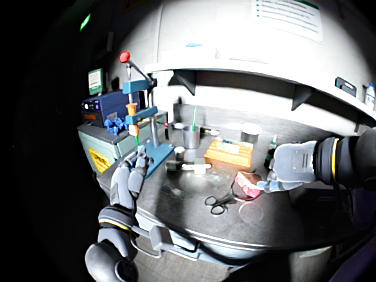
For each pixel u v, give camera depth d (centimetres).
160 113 74.9
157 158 44.0
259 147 57.1
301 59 46.8
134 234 12.0
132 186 16.4
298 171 15.7
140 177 18.0
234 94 67.7
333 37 30.0
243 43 52.9
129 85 29.0
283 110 63.2
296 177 16.0
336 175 10.3
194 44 42.3
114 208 12.3
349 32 19.9
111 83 86.9
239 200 31.0
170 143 56.3
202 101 74.5
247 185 32.4
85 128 54.5
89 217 77.9
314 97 53.5
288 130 63.8
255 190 31.3
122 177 16.5
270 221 25.7
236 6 41.5
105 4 41.0
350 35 20.8
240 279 55.8
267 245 20.2
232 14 45.1
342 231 16.1
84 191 104.0
